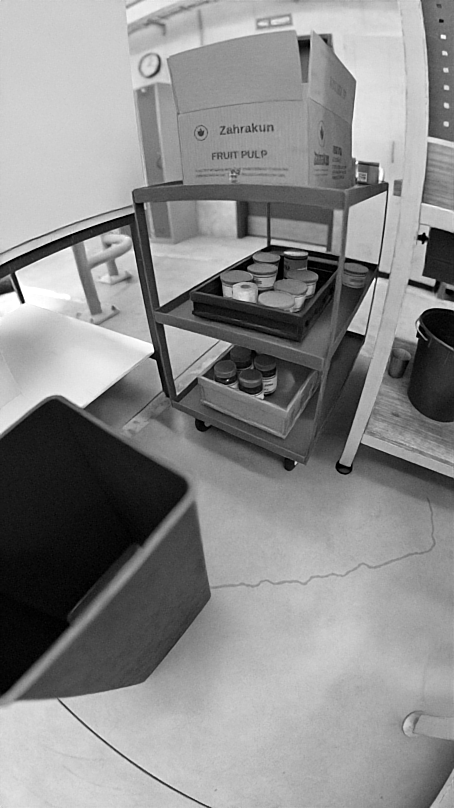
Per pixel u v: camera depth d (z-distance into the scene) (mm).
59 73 425
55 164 555
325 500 901
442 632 524
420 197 431
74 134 551
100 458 535
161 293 2158
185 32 1833
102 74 506
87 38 408
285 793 276
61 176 583
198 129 510
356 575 708
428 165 400
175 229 3115
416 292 2034
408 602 617
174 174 2777
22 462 477
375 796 214
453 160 364
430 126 351
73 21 348
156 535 312
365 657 531
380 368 694
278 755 366
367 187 547
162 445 1118
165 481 415
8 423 917
